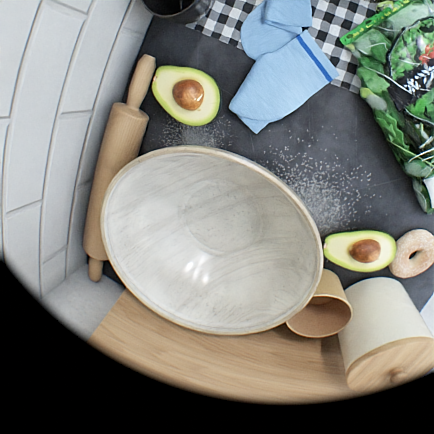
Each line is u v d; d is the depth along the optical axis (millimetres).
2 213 181
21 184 215
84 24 279
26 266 212
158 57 420
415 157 356
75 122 308
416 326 241
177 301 293
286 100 400
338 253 359
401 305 292
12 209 198
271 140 407
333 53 418
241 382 222
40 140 245
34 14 200
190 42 422
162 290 297
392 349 206
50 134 262
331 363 286
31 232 230
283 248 353
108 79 363
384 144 404
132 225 326
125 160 360
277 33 419
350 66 415
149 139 407
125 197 311
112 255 275
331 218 393
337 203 396
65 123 288
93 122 351
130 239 313
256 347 297
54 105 261
